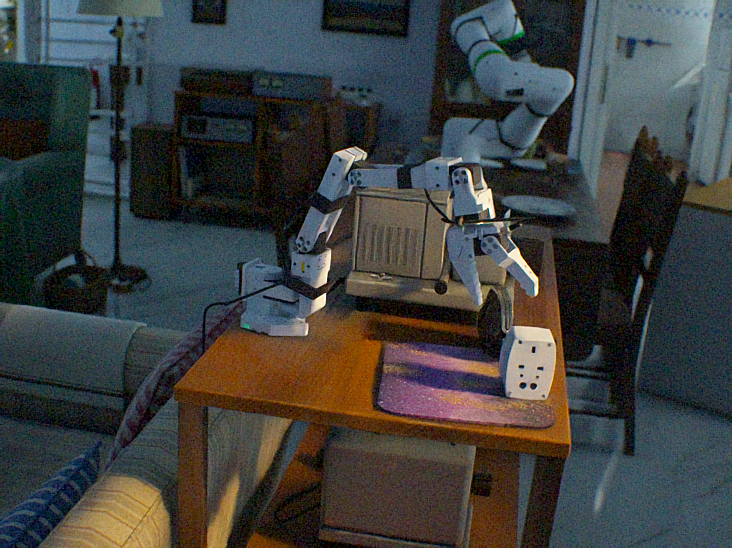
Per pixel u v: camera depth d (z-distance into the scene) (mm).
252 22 5476
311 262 1178
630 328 2916
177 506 1129
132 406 1592
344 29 5372
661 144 9626
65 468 1203
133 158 5426
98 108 7174
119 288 4223
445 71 5006
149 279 4453
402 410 1019
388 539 1430
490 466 1781
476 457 1813
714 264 3333
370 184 1116
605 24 5119
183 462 1077
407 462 1382
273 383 1069
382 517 1418
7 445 1927
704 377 3444
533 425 1005
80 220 4344
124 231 5237
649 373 3583
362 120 5542
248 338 1196
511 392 1069
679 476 2941
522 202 3122
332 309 1328
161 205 5484
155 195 5471
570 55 4859
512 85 2756
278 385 1065
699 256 3363
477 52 2875
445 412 1022
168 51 5616
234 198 5517
